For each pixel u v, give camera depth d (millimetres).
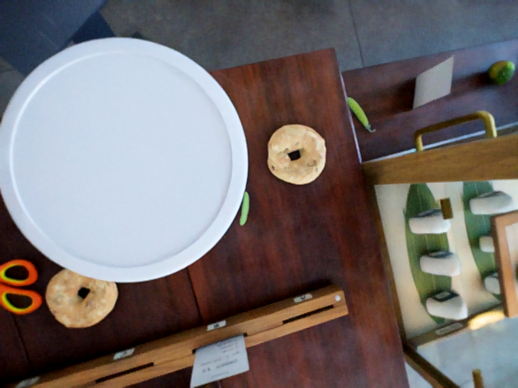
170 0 1434
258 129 471
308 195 488
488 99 692
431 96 602
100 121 250
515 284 415
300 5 1535
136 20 1414
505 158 292
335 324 505
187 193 264
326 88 485
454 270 570
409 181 454
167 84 258
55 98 244
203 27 1464
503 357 1829
